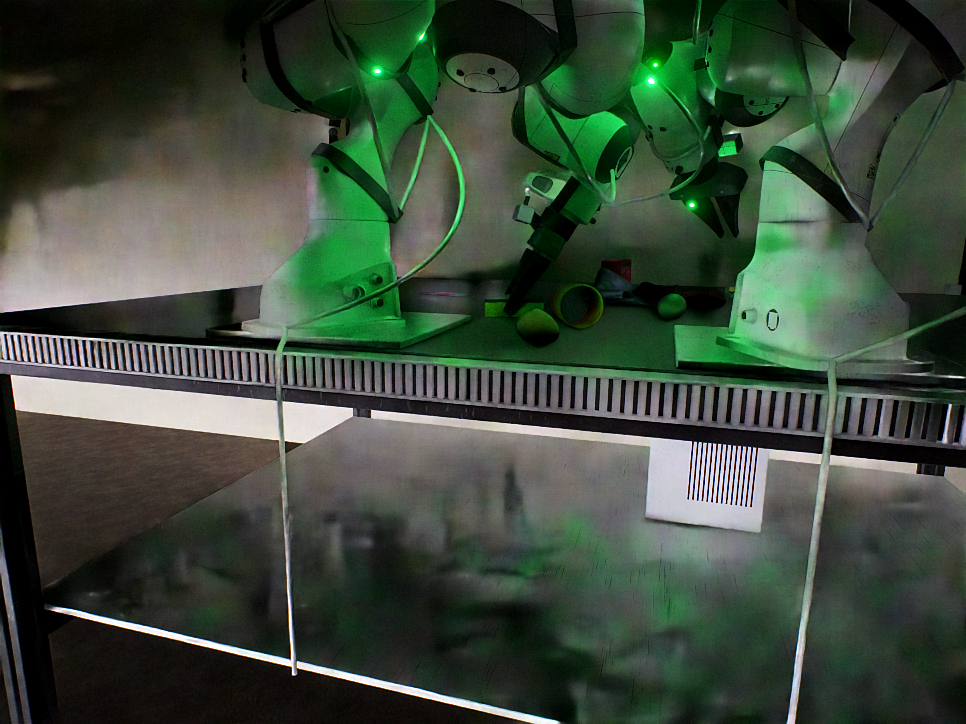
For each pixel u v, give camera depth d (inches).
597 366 25.24
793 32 21.84
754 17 24.56
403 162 88.70
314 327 29.57
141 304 45.15
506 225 86.30
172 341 30.24
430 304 47.79
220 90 94.59
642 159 79.76
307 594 42.66
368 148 31.18
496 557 47.97
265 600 41.89
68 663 49.21
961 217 71.42
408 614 40.54
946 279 72.99
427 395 26.37
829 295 23.55
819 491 21.12
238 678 47.79
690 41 33.69
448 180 87.38
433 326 32.96
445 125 86.01
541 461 68.94
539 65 21.63
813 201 25.21
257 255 98.28
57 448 98.54
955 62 23.67
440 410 28.06
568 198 38.31
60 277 110.34
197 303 46.32
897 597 43.24
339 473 64.64
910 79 23.91
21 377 117.65
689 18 75.25
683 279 81.16
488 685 34.18
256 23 29.24
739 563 47.55
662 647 37.58
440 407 28.04
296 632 38.54
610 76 24.76
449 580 44.65
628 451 72.60
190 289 103.08
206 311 41.48
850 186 24.87
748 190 77.03
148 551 48.18
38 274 111.63
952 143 70.32
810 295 23.86
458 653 36.79
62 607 40.84
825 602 42.52
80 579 44.14
